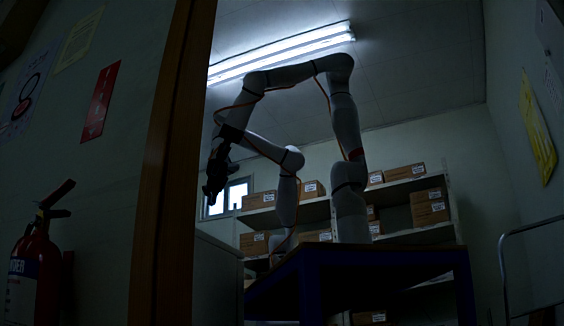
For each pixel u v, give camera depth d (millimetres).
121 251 728
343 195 1133
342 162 1181
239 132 1303
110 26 1211
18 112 1307
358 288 1294
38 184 990
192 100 906
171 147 792
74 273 764
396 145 3544
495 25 2161
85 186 871
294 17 2542
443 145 3334
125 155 848
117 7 1266
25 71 1485
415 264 883
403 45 2756
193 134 880
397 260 874
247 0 2402
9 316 582
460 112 3388
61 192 756
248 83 1272
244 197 3459
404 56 2861
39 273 646
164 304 653
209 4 1096
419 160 3380
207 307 1018
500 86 2551
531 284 2460
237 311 1157
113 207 792
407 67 2971
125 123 902
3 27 1551
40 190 970
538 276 2229
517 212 2768
